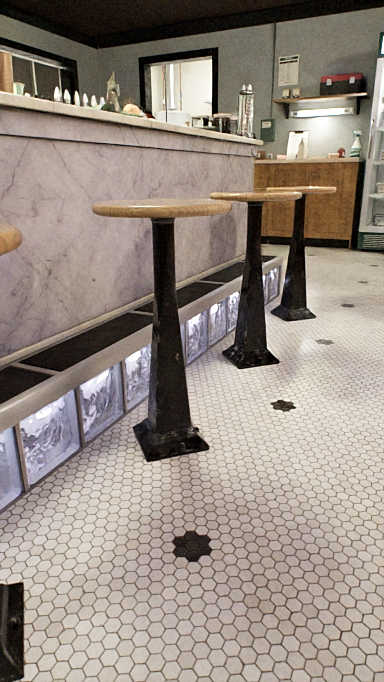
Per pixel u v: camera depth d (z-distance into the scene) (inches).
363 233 184.69
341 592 35.00
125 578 36.41
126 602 34.36
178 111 272.77
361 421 59.11
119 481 47.97
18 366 51.13
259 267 73.43
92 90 233.09
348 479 47.93
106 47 228.68
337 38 186.21
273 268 111.96
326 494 45.72
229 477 48.43
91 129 58.68
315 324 97.39
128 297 72.39
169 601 34.40
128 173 67.88
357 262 164.81
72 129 55.66
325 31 187.26
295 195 66.16
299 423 58.79
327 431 56.90
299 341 87.59
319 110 195.72
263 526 41.64
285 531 41.04
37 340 55.94
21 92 67.55
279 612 33.46
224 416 60.67
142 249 74.10
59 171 55.34
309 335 90.79
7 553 38.94
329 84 184.30
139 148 69.50
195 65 278.53
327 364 76.89
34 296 54.51
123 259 69.76
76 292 61.15
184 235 86.38
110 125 61.94
